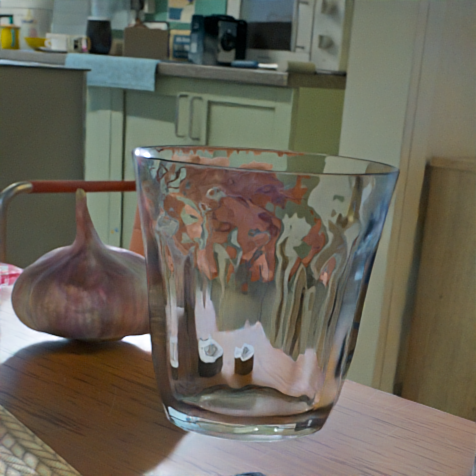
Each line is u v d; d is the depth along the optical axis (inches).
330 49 110.98
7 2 155.11
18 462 11.23
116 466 11.55
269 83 107.34
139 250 71.49
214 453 12.16
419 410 14.32
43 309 15.49
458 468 12.29
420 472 12.07
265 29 117.42
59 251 16.13
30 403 13.38
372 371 96.84
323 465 12.05
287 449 12.47
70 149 115.87
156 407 13.60
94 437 12.37
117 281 15.49
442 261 93.61
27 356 15.41
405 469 12.13
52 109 112.72
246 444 12.53
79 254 15.60
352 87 91.29
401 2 85.74
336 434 13.12
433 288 94.98
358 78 90.60
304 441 12.78
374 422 13.68
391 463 12.28
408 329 99.13
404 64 86.86
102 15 162.65
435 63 88.14
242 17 119.55
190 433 12.75
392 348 97.50
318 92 108.87
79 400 13.64
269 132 110.76
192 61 115.24
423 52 86.73
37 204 115.40
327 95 109.86
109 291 15.43
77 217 15.55
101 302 15.40
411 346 98.29
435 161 91.56
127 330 15.89
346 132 92.87
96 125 132.02
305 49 113.45
